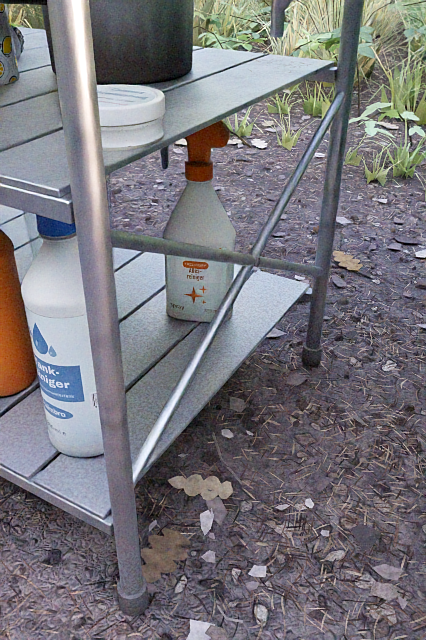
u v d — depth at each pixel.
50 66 0.693
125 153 0.437
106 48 0.592
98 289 0.402
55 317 0.513
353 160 1.721
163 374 0.719
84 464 0.599
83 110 0.339
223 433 0.819
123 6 0.572
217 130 0.683
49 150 0.441
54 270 0.505
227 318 0.812
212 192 0.731
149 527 0.692
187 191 0.730
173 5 0.595
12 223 1.073
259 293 0.876
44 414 0.660
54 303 0.505
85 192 0.365
